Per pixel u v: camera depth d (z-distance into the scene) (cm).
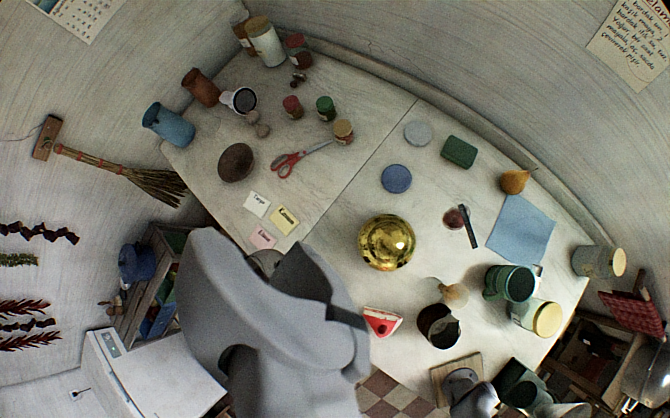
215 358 9.3
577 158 30.8
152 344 112.8
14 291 30.0
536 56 23.1
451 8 27.2
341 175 57.3
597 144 23.9
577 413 15.9
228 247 11.3
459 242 48.7
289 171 59.3
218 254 10.2
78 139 43.7
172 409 82.3
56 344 56.0
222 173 61.3
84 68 32.5
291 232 57.4
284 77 67.4
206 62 69.5
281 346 7.6
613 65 11.5
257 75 70.4
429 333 38.3
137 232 91.3
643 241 21.5
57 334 56.6
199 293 9.2
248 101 63.4
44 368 45.1
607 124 19.3
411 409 110.0
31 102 21.8
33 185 33.2
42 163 34.1
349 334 10.6
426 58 43.6
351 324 11.2
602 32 9.6
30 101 21.3
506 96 36.0
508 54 27.4
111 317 92.7
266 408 6.4
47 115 29.1
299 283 16.3
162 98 64.7
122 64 43.0
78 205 54.5
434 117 55.0
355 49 56.9
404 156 54.9
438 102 52.6
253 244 58.7
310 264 15.8
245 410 6.7
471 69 37.3
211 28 59.7
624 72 10.4
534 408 24.5
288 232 57.3
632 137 15.4
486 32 26.9
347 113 60.1
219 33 63.9
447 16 29.4
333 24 51.2
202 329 9.3
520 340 40.4
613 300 34.3
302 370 7.8
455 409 32.0
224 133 68.1
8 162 21.1
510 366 38.2
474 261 47.2
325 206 56.7
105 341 83.1
